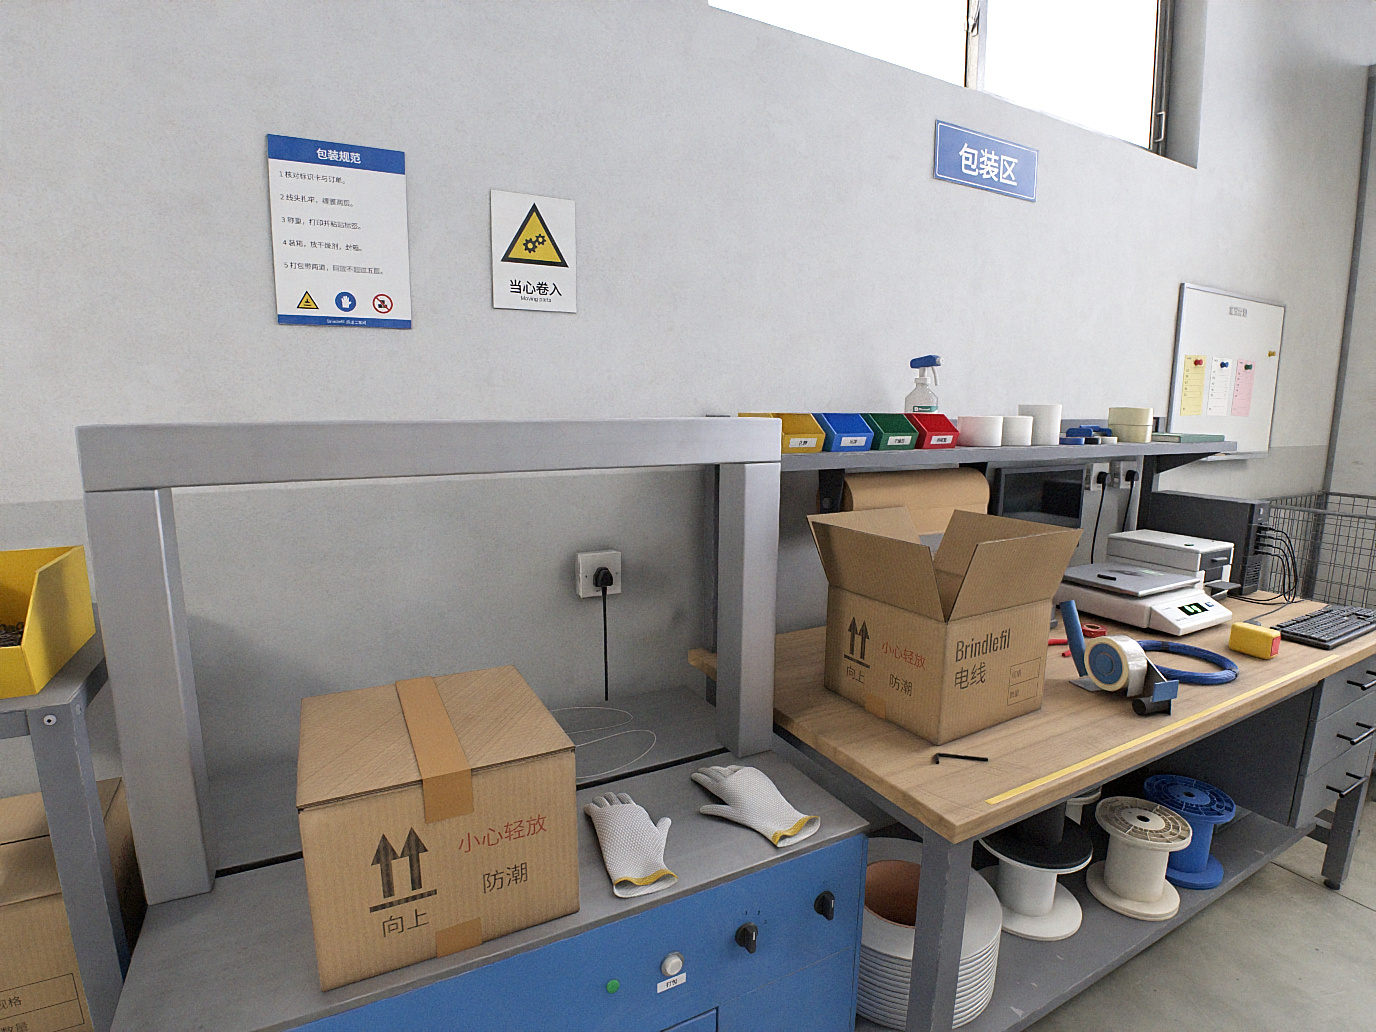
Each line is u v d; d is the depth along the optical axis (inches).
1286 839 70.82
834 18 66.66
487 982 29.18
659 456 39.99
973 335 72.83
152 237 40.01
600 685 58.47
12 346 37.66
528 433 36.27
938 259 69.00
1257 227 97.42
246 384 43.49
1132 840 59.74
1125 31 85.36
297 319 44.18
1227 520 78.56
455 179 47.41
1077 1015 58.67
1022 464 79.59
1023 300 75.71
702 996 34.98
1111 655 49.98
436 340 48.46
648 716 52.34
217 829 37.27
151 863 30.88
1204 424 96.70
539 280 51.03
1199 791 66.66
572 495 54.84
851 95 61.38
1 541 38.70
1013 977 54.18
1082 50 82.03
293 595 46.58
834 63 60.07
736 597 44.77
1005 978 54.11
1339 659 57.87
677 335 56.99
